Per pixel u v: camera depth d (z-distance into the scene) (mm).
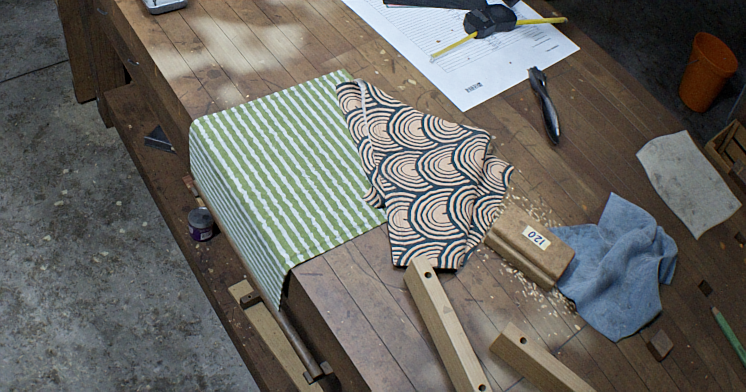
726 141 1697
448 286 675
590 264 666
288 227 747
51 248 1768
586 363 571
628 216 708
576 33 1009
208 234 1567
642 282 607
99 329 1577
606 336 589
